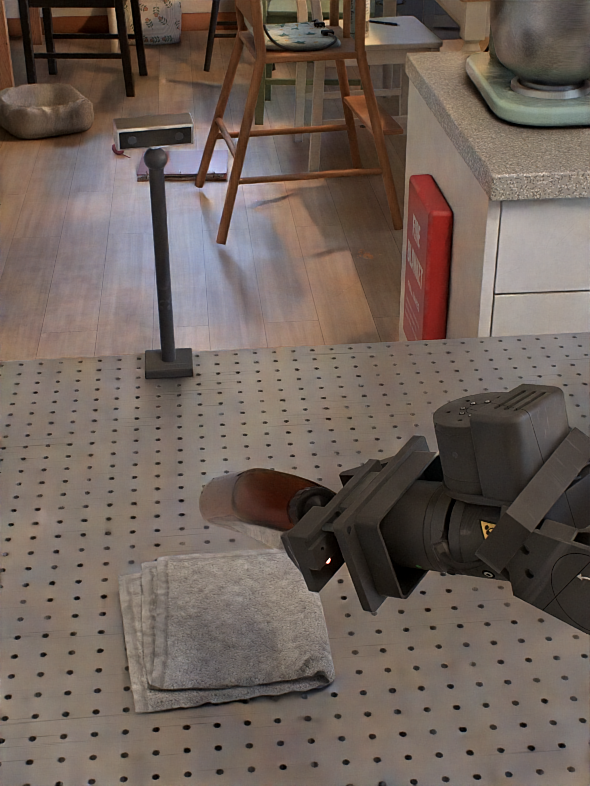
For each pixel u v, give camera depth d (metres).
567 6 1.683
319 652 1.032
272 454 1.355
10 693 1.027
